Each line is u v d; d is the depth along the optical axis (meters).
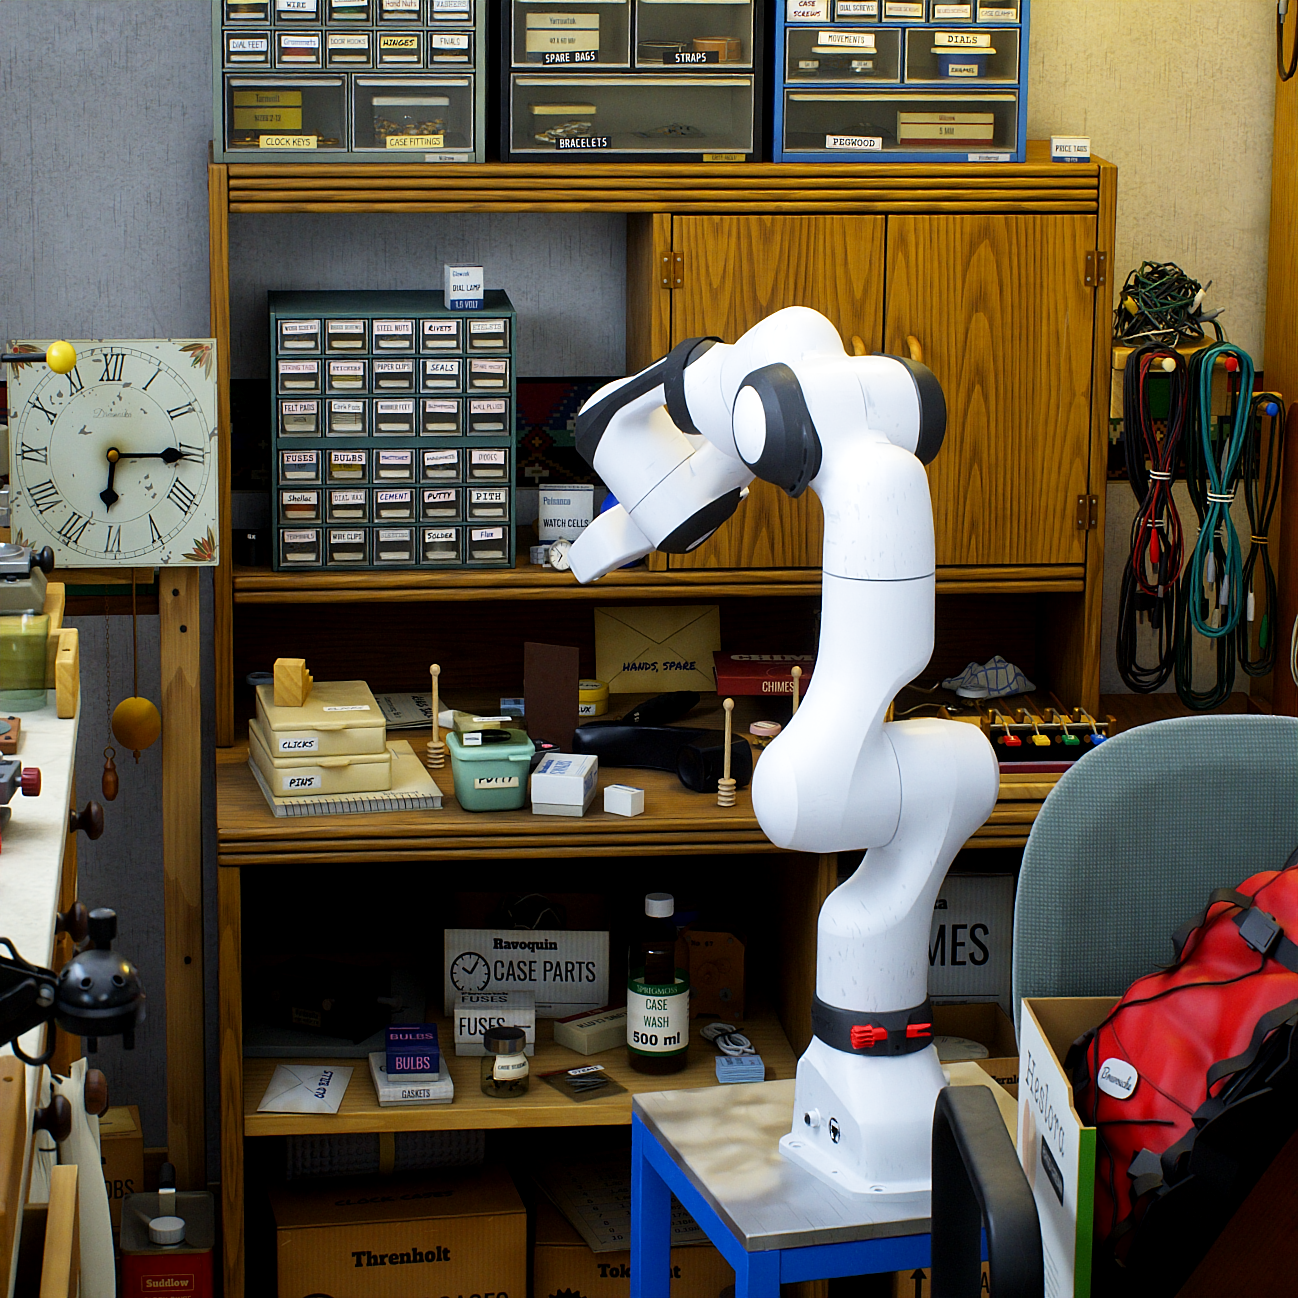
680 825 4.182
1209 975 3.223
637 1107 3.870
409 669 4.725
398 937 4.800
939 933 4.595
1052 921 3.372
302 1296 4.361
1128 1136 3.198
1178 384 4.454
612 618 4.730
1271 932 3.170
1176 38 4.718
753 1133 3.784
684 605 4.750
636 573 4.466
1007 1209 3.052
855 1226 3.561
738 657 4.610
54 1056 3.441
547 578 4.452
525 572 4.457
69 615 4.281
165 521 4.198
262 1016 4.482
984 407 4.475
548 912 4.571
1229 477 4.455
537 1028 4.496
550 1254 4.474
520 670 4.742
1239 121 4.749
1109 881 3.374
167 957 4.336
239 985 4.163
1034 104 4.713
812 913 4.284
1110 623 4.859
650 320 4.419
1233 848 3.391
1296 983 3.124
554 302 4.691
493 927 4.561
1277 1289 3.181
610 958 4.665
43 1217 2.538
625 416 3.985
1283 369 4.690
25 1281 2.546
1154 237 4.765
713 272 4.404
